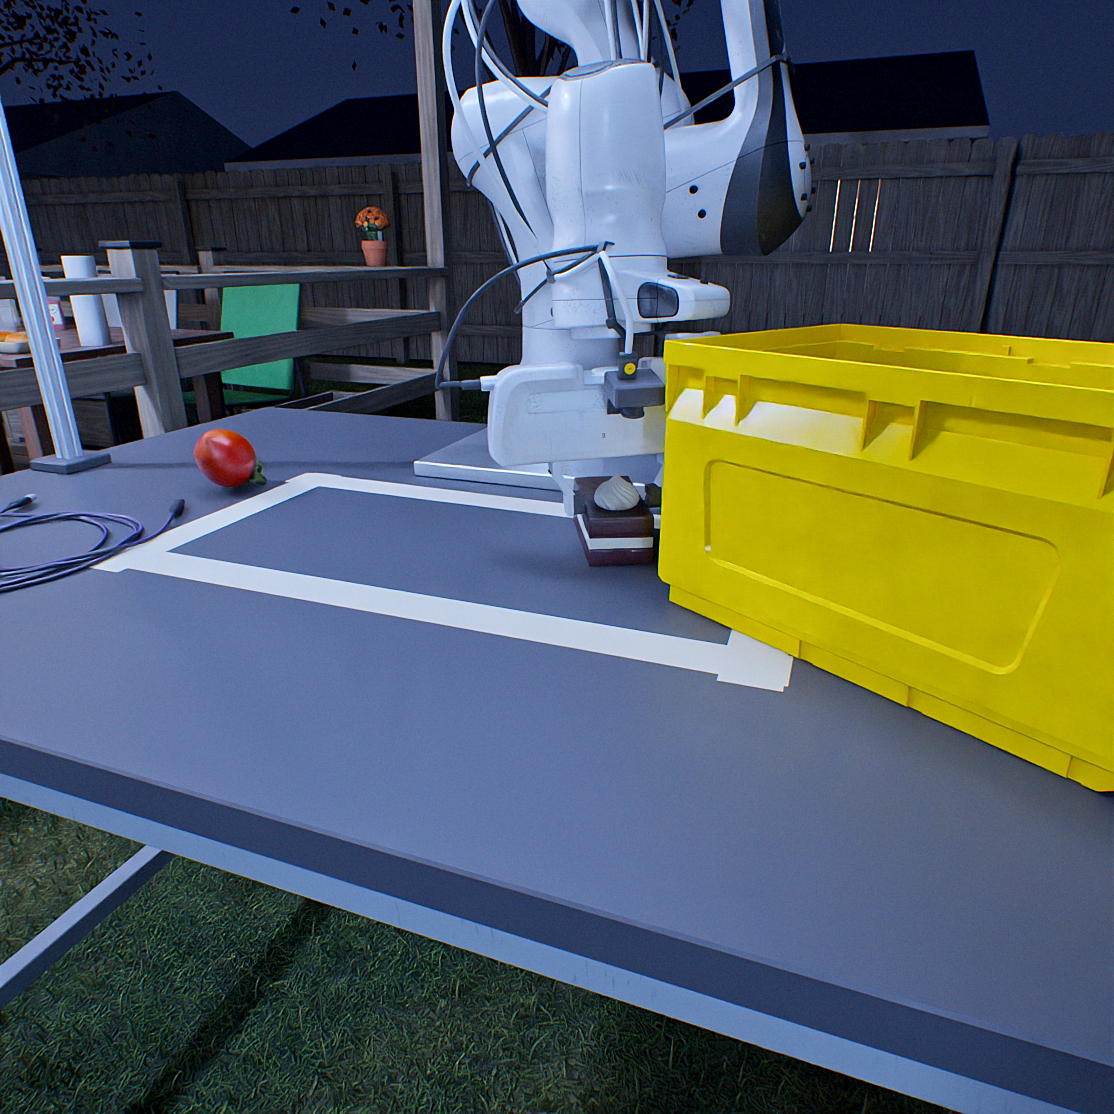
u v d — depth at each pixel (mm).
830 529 434
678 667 466
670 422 507
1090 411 320
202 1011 1116
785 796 355
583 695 436
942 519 383
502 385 568
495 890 308
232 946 1221
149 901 1306
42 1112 985
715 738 397
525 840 328
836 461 418
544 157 778
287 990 1148
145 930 1250
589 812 345
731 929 285
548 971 329
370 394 3204
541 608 543
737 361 454
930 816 342
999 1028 249
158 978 1167
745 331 6510
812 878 308
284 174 7495
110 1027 1089
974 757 382
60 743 394
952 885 305
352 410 3099
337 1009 1119
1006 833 332
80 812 416
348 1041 1073
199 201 7932
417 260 7278
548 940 308
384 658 476
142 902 1304
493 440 584
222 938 1222
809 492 439
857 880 307
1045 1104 264
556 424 589
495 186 526
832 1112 984
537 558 632
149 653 482
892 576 411
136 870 1079
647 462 856
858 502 416
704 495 499
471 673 459
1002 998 259
